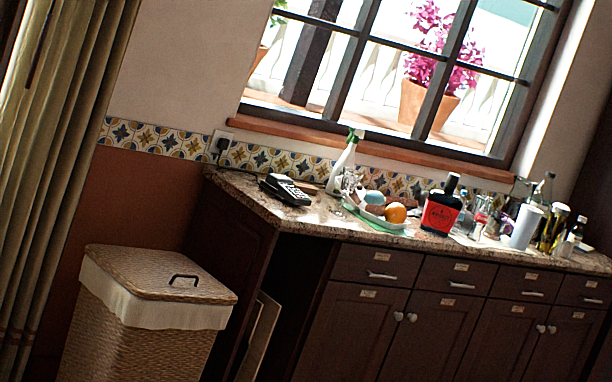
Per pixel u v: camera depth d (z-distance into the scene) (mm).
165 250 4535
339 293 4389
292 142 4673
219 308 4010
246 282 4225
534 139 5479
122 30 3975
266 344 4386
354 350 4544
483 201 5188
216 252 4379
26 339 4203
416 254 4531
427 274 4605
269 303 4399
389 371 4694
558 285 5077
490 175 5319
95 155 4218
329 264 4334
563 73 5394
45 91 3893
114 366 3888
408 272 4544
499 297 4890
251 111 4652
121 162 4287
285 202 4322
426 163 5077
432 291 4669
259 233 4207
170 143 4366
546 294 5054
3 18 4076
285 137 4624
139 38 4140
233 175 4444
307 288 4384
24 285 4141
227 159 4530
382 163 4967
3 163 3936
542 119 5457
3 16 4078
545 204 5351
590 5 5319
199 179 4499
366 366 4617
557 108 5427
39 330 4359
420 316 4678
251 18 4359
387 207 4509
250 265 4211
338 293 4386
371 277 4447
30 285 4122
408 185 5088
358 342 4540
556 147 5520
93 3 3839
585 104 5523
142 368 3937
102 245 4067
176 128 4361
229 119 4455
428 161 5080
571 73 5393
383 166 4976
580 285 5163
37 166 3972
